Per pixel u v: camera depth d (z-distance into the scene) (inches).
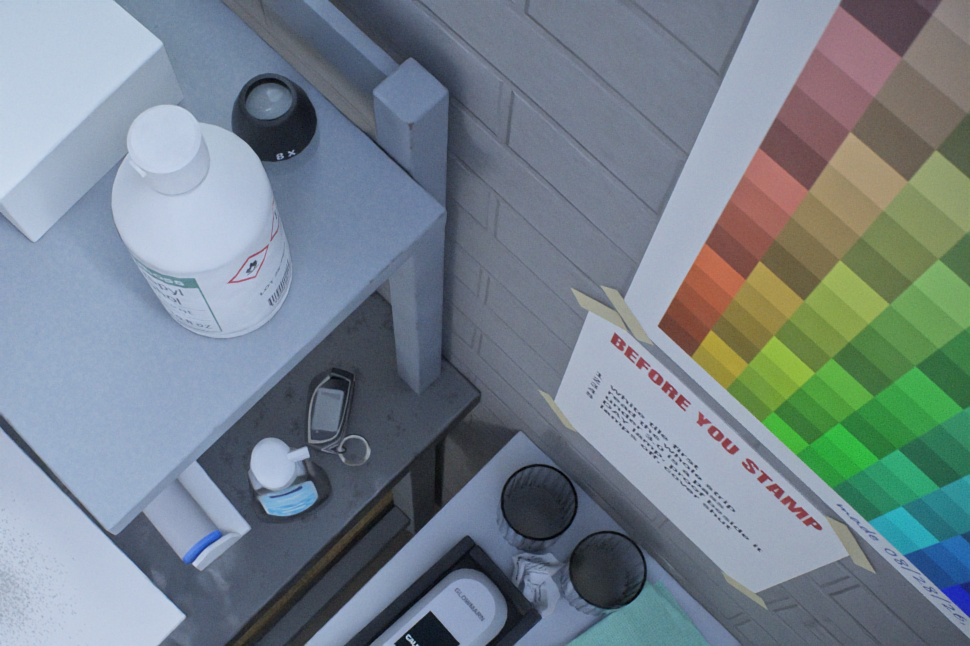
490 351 43.17
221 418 27.47
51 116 26.60
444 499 78.60
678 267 26.03
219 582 46.81
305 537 47.24
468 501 47.55
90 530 47.05
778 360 25.55
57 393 27.64
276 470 41.13
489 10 24.17
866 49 16.33
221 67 29.71
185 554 45.37
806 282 22.25
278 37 35.63
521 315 37.30
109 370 27.77
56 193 27.79
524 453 48.02
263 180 23.96
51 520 47.16
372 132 35.42
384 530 75.65
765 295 23.87
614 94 22.79
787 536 33.12
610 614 45.97
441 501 80.33
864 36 16.17
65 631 46.07
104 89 26.76
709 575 42.51
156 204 22.79
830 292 21.83
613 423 37.92
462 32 25.87
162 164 21.48
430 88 26.92
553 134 26.13
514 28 23.92
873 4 15.58
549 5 22.21
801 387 25.64
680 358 29.72
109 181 28.96
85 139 27.21
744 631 44.44
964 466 22.62
